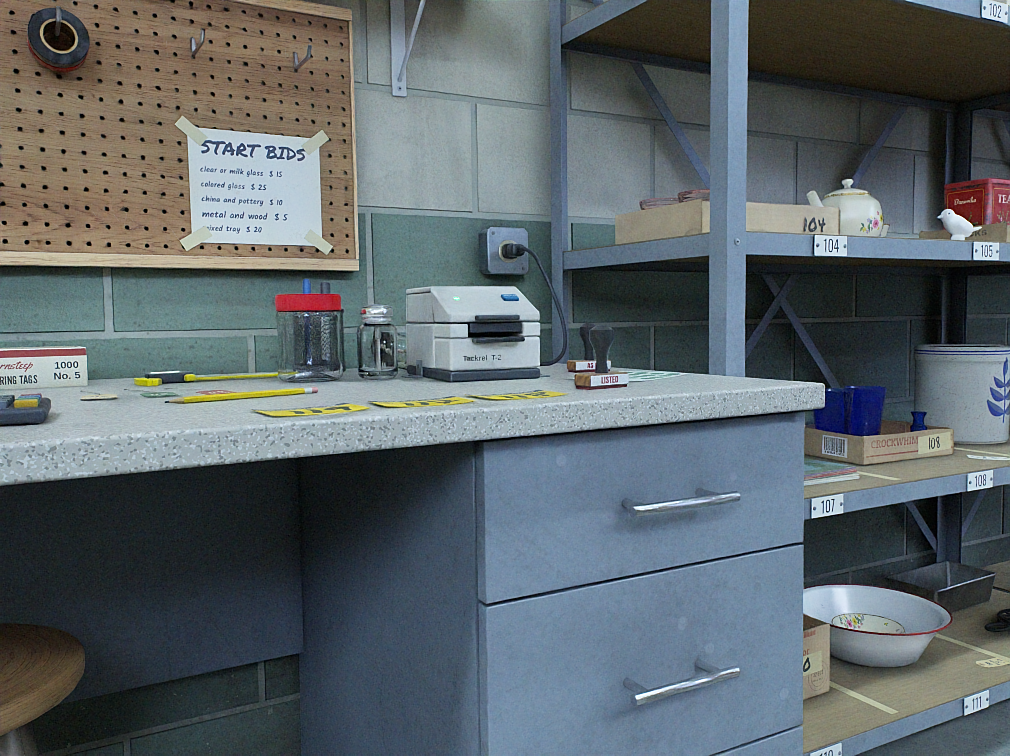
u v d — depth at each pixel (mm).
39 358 1093
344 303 1454
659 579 934
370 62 1454
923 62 1789
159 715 1346
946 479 1493
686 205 1366
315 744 1354
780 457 1014
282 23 1355
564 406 831
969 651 1749
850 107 2029
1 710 807
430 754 960
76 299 1257
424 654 962
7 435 645
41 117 1203
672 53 1690
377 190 1471
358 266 1434
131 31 1252
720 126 1215
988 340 2342
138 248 1271
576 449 871
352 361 1467
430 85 1509
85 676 1236
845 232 1648
